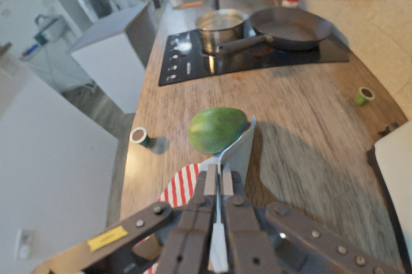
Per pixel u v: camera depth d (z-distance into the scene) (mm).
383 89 254
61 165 808
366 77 277
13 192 496
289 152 232
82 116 1032
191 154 260
